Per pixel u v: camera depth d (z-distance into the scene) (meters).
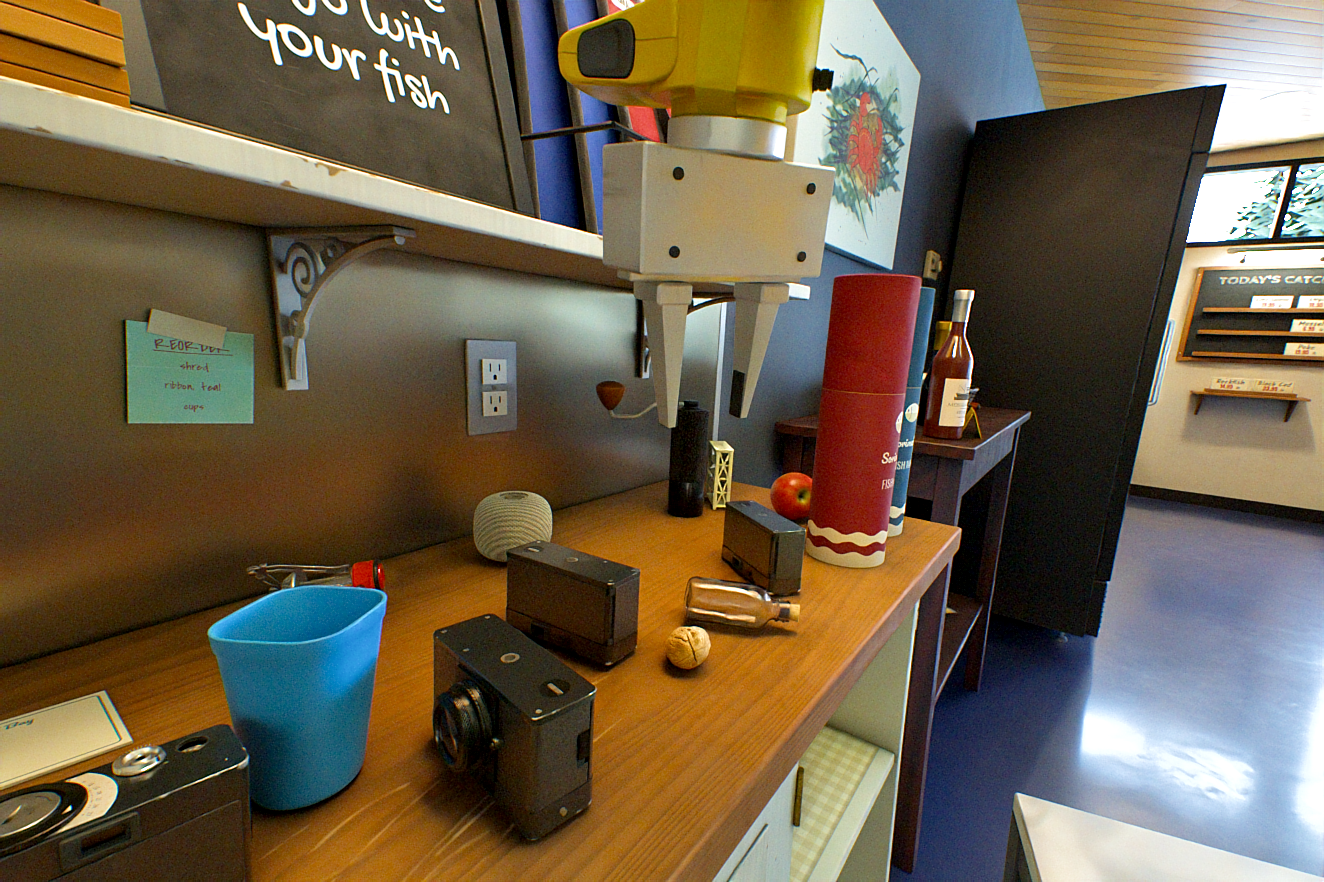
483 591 0.598
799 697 0.453
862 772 0.945
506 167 0.605
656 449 1.054
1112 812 1.656
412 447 0.676
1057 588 2.493
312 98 0.466
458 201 0.433
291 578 0.510
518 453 0.799
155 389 0.495
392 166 0.511
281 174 0.347
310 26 0.471
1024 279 2.403
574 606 0.480
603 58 0.321
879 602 0.625
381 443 0.647
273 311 0.552
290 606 0.362
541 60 0.677
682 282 0.357
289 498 0.586
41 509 0.459
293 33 0.461
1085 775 1.784
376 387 0.634
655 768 0.373
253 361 0.546
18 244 0.431
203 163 0.320
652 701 0.437
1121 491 2.340
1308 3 2.764
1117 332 2.278
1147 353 2.245
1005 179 2.396
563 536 0.762
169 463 0.512
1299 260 4.615
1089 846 0.480
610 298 0.898
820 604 0.610
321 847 0.315
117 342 0.476
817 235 0.379
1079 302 2.324
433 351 0.678
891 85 1.597
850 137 1.441
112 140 0.294
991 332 2.485
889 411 0.680
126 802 0.253
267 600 0.352
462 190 0.562
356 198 0.379
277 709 0.315
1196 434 5.030
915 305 0.671
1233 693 2.286
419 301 0.657
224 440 0.538
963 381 1.249
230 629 0.329
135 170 0.336
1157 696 2.220
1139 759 1.875
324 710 0.323
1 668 0.458
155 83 0.390
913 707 1.351
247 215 0.469
